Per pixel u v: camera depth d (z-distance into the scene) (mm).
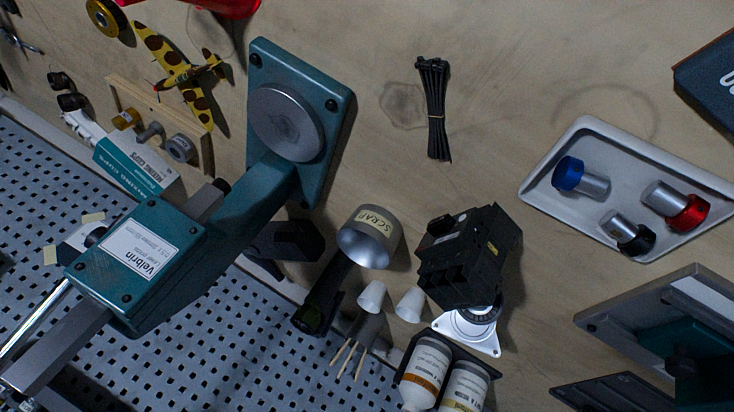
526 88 323
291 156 484
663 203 306
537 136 347
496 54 316
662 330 400
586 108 311
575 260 425
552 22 282
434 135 391
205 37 463
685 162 297
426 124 396
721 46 234
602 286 432
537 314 521
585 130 320
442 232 410
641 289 399
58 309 694
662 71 270
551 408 683
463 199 442
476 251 381
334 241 647
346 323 836
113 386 656
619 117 304
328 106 404
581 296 458
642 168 319
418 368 662
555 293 476
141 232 324
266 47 408
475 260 376
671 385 489
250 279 807
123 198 831
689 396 385
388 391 759
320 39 387
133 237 320
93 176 840
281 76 416
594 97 302
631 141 300
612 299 432
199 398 677
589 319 457
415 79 367
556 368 588
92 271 299
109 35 515
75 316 295
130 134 719
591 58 285
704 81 247
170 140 609
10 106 907
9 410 607
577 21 274
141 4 478
